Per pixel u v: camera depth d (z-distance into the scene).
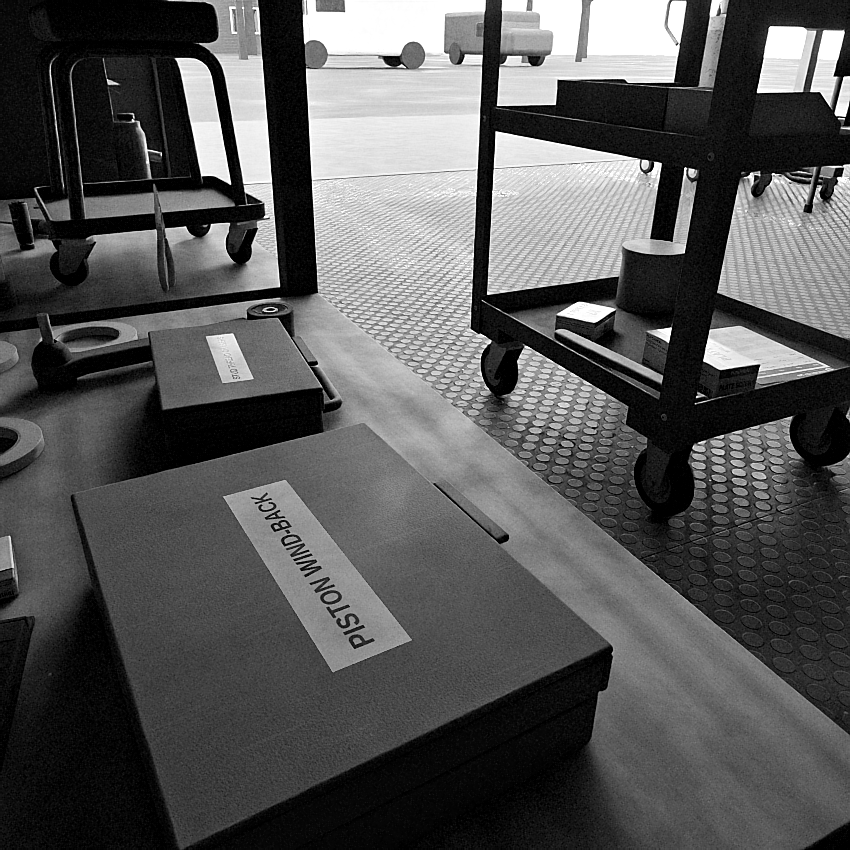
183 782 0.316
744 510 1.052
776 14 0.725
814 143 0.826
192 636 0.394
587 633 0.399
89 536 0.472
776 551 0.967
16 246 1.428
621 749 0.422
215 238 1.506
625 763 0.414
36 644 0.490
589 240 2.506
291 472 0.545
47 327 0.826
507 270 2.159
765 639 0.823
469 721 0.351
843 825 0.383
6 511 0.627
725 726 0.437
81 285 1.207
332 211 2.885
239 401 0.687
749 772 0.410
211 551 0.460
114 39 1.063
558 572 0.564
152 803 0.389
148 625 0.401
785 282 2.083
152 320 1.060
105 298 1.148
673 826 0.381
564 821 0.383
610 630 0.508
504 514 0.632
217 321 1.060
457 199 3.141
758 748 0.424
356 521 0.490
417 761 0.342
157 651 0.384
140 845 0.368
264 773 0.320
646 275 1.287
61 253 1.170
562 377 1.467
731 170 0.784
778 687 0.465
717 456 1.190
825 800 0.395
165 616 0.407
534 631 0.400
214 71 1.152
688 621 0.517
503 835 0.375
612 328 1.253
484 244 1.273
